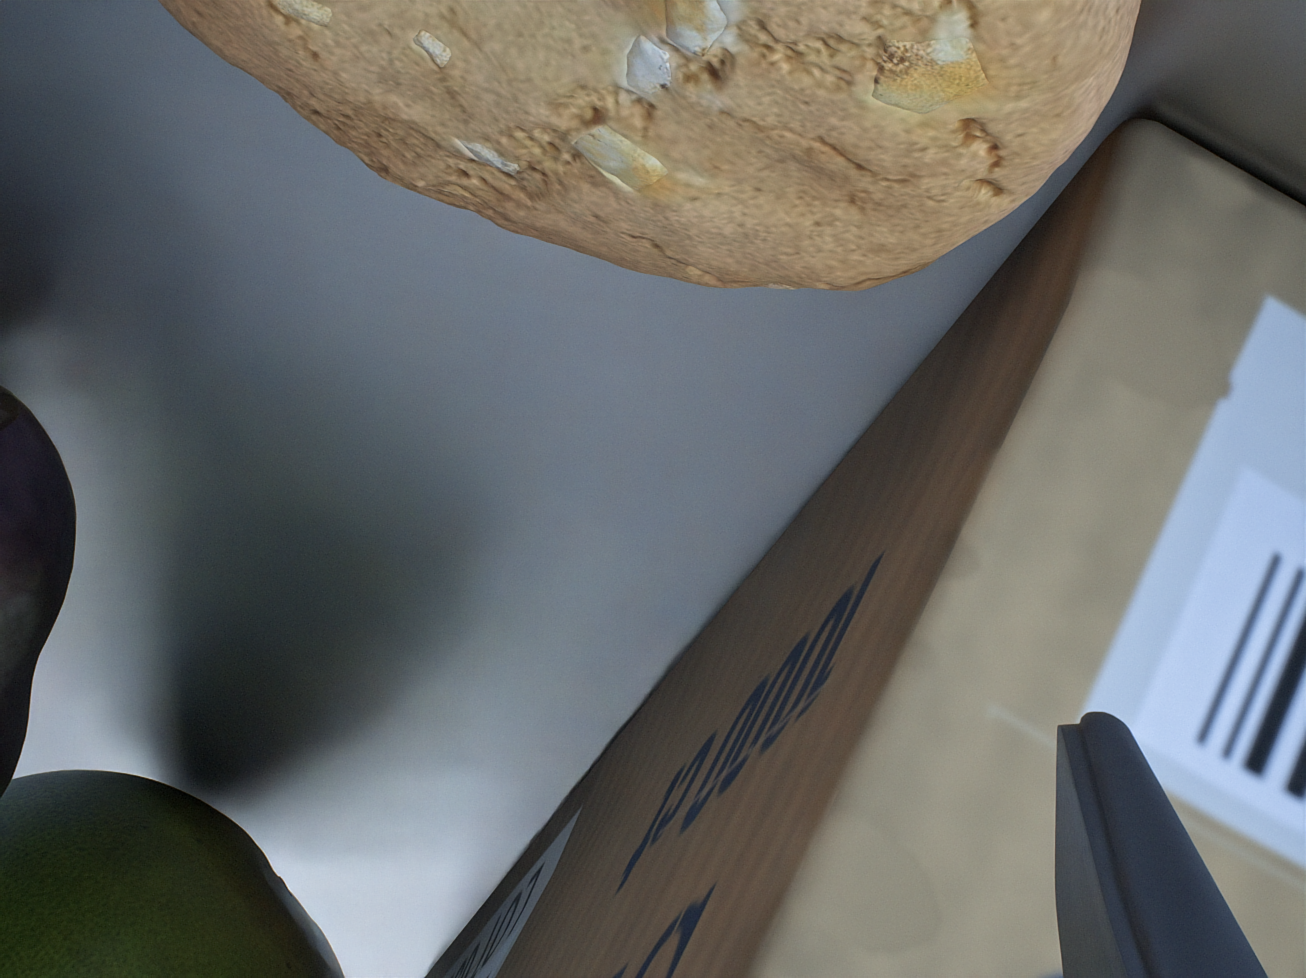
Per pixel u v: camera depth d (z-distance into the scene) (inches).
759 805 10.63
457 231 13.18
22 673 15.66
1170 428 10.44
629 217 10.95
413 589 15.81
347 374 14.44
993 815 9.82
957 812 9.79
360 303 13.93
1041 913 9.76
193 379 15.06
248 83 12.96
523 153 10.91
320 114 11.45
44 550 15.35
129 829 17.86
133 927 17.43
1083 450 10.32
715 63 10.15
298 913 18.33
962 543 10.12
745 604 13.77
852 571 11.48
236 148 13.37
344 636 16.53
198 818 18.22
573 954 12.91
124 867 17.63
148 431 15.65
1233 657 10.23
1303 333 10.68
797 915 9.56
